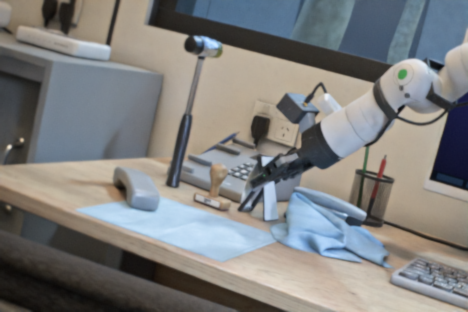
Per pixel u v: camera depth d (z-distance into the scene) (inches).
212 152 64.38
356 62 68.90
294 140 68.90
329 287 42.07
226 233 47.70
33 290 14.61
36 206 44.19
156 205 48.03
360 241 52.34
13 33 77.73
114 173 52.89
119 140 68.63
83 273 14.62
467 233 64.74
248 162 62.78
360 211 57.14
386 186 63.74
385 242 57.26
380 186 64.11
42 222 61.56
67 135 61.56
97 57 67.74
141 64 73.98
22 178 47.79
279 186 61.44
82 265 14.88
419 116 65.53
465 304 44.53
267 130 69.36
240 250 44.68
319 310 38.80
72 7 71.49
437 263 54.72
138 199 47.42
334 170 68.22
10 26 79.04
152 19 74.85
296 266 44.54
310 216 51.89
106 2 74.96
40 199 44.16
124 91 67.23
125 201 48.95
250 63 70.27
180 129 56.27
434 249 59.28
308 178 69.04
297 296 39.17
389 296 43.31
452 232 65.15
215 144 66.62
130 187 48.05
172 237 43.61
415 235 62.88
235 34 72.55
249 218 53.57
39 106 58.12
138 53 74.03
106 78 64.27
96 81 63.12
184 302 14.43
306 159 52.41
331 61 69.65
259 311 63.43
